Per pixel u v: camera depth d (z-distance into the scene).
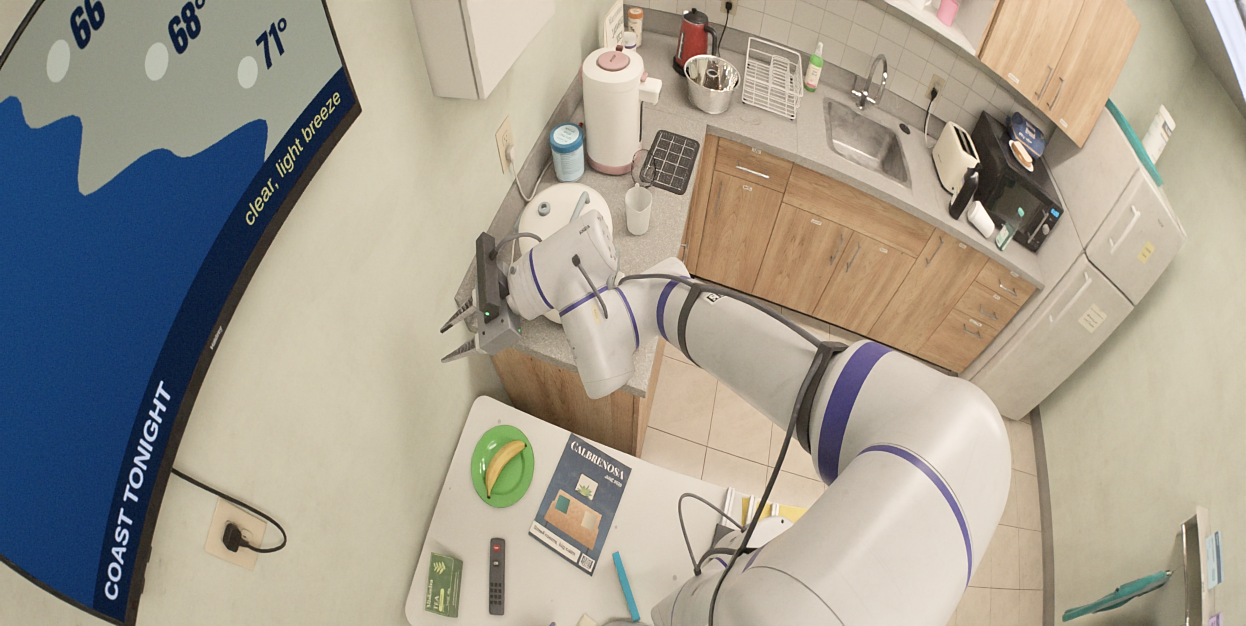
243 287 0.343
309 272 0.524
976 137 1.468
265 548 0.450
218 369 0.354
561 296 0.686
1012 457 1.828
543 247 0.690
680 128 1.521
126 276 0.160
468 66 0.680
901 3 1.165
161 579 0.218
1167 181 0.692
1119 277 0.916
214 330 0.302
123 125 0.124
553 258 0.676
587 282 0.682
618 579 0.977
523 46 0.816
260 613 0.421
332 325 0.600
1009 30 0.947
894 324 1.946
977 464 0.206
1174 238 0.576
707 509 1.065
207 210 0.267
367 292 0.684
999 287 1.476
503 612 0.908
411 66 0.657
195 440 0.311
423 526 1.016
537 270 0.682
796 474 1.848
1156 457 0.719
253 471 0.429
